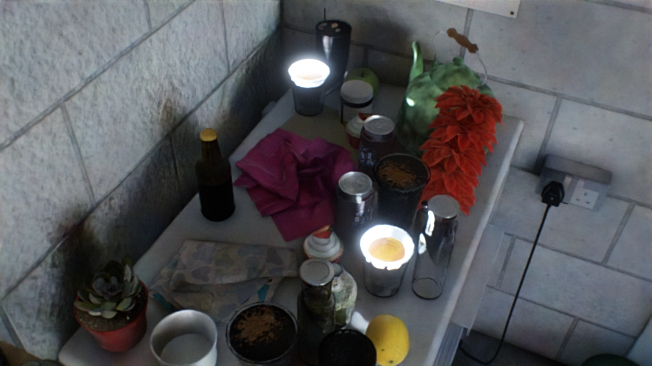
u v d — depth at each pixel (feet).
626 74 4.281
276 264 3.538
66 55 3.119
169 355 3.161
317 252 3.486
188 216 3.876
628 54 4.193
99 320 3.033
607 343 5.918
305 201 3.956
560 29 4.281
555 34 4.316
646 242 5.045
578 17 4.181
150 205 4.229
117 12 3.363
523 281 5.879
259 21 4.857
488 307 6.302
